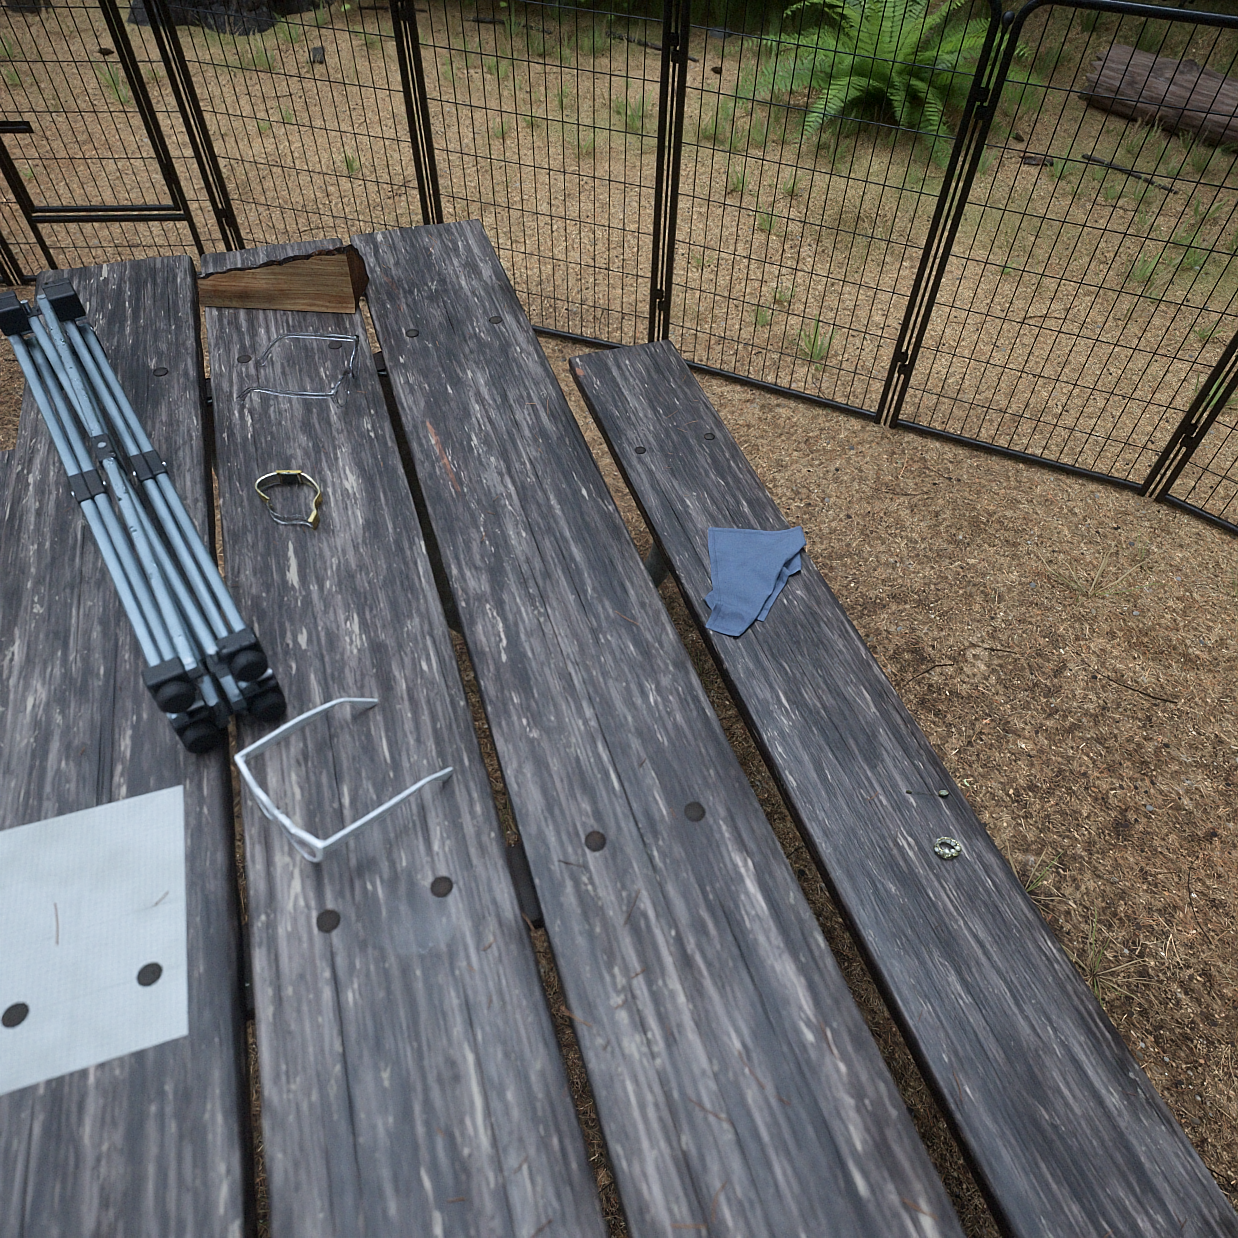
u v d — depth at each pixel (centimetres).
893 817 122.4
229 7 423.7
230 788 90.5
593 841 84.5
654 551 192.5
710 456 170.2
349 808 86.7
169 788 87.7
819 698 134.8
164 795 87.2
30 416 123.7
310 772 89.2
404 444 149.5
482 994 75.9
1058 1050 103.9
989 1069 102.4
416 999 75.5
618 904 81.1
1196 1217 94.1
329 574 106.2
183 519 102.5
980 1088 101.2
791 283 291.2
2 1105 70.2
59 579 104.8
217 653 85.8
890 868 117.6
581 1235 65.4
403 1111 70.2
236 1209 66.1
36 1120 69.6
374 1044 73.3
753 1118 70.3
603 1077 71.9
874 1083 72.1
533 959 77.9
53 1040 73.1
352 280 139.7
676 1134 69.5
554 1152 68.7
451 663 98.1
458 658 194.2
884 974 108.9
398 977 76.7
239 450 120.2
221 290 140.2
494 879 82.3
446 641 100.1
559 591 105.1
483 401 128.1
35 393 116.3
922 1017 105.8
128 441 111.3
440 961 77.6
